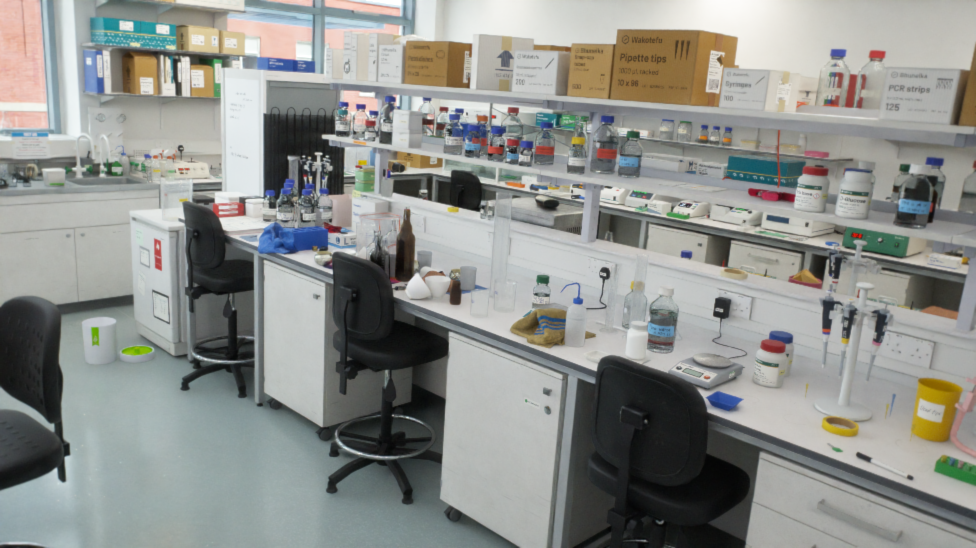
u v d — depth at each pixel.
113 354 4.762
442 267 3.809
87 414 4.043
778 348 2.470
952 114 2.143
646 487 2.399
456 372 3.108
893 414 2.344
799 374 2.636
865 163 2.779
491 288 3.479
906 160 5.328
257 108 4.936
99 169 6.180
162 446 3.759
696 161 3.413
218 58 6.615
